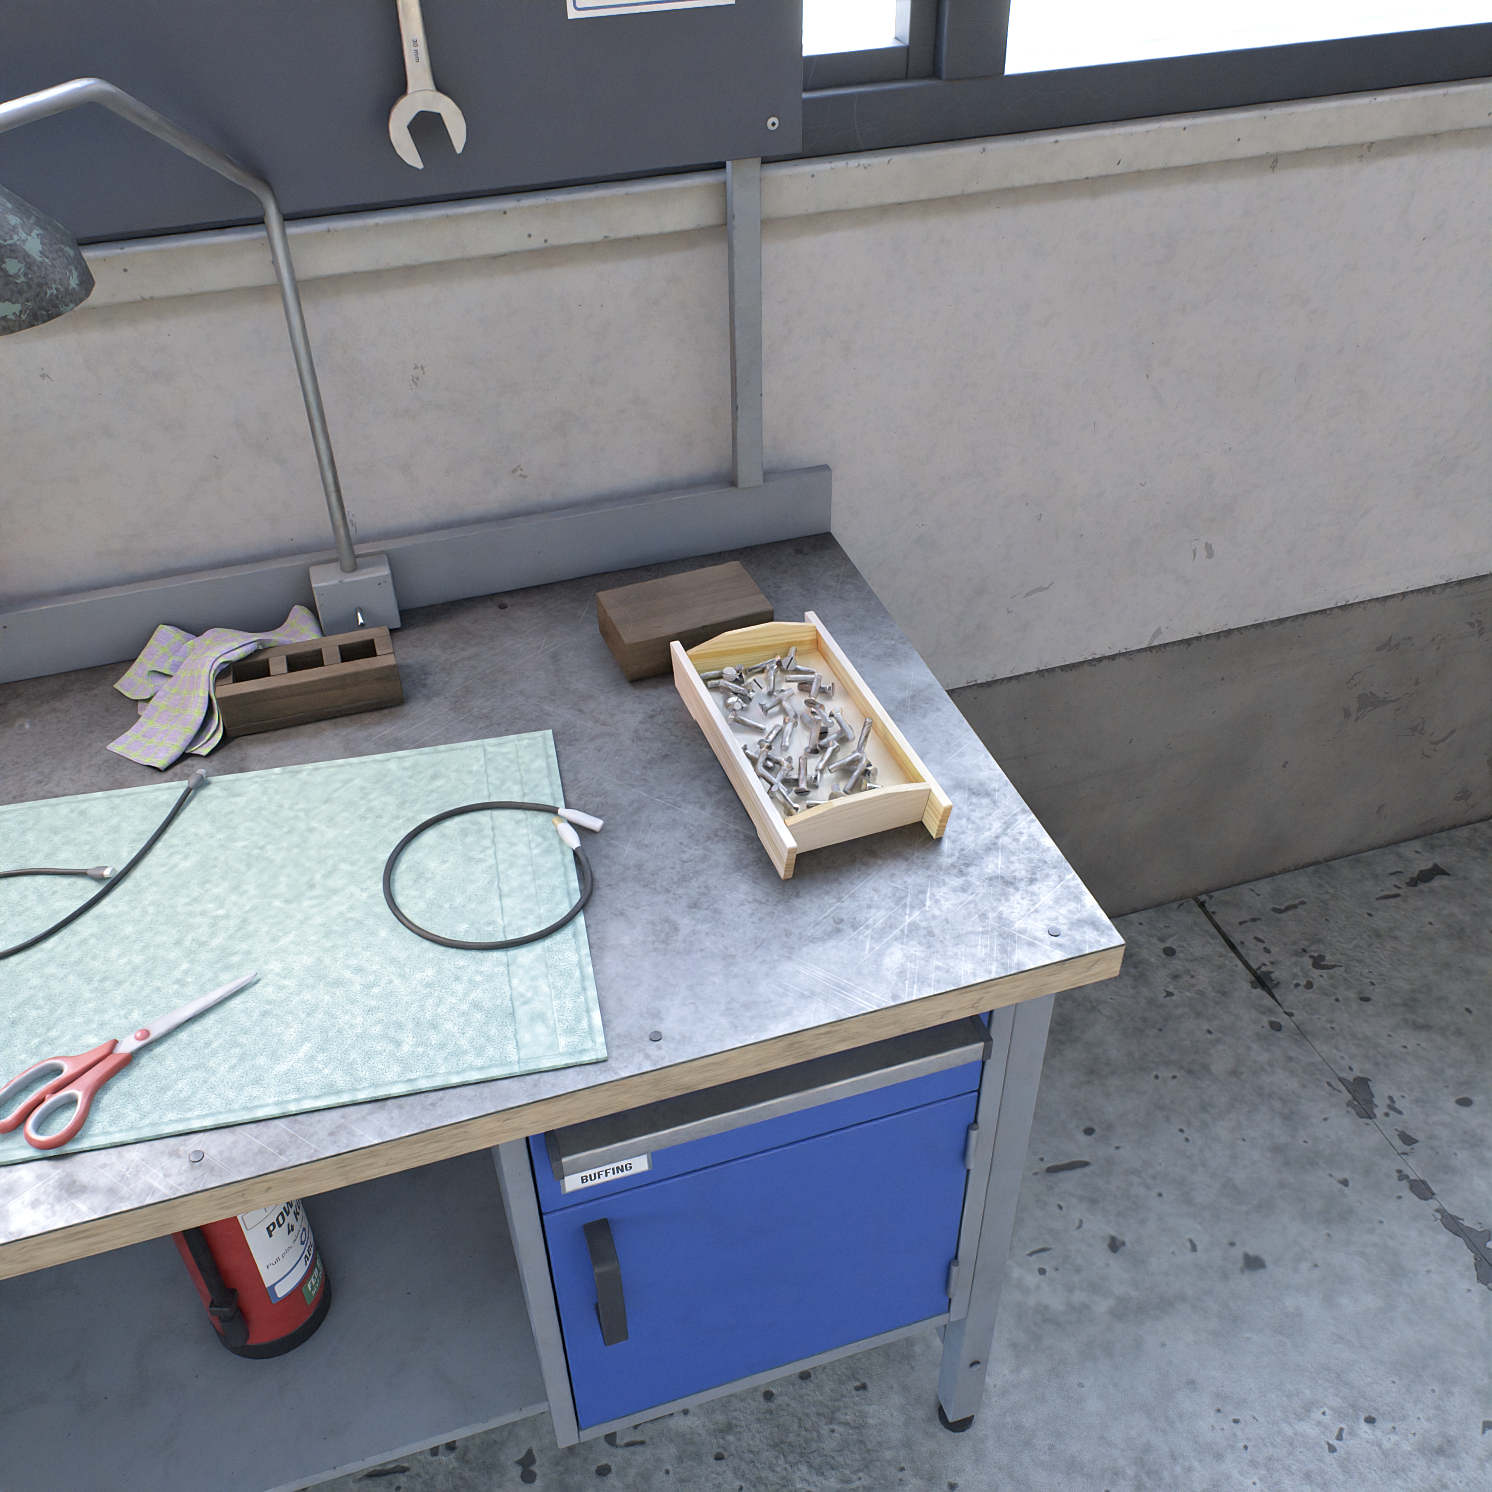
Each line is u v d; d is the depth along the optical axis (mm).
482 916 1220
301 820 1316
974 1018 1244
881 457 1727
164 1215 1028
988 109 1494
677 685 1461
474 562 1574
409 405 1506
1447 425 1984
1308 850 2481
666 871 1265
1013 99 1496
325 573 1503
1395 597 2162
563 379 1542
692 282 1522
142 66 1176
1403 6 1914
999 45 1461
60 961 1187
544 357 1520
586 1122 1168
